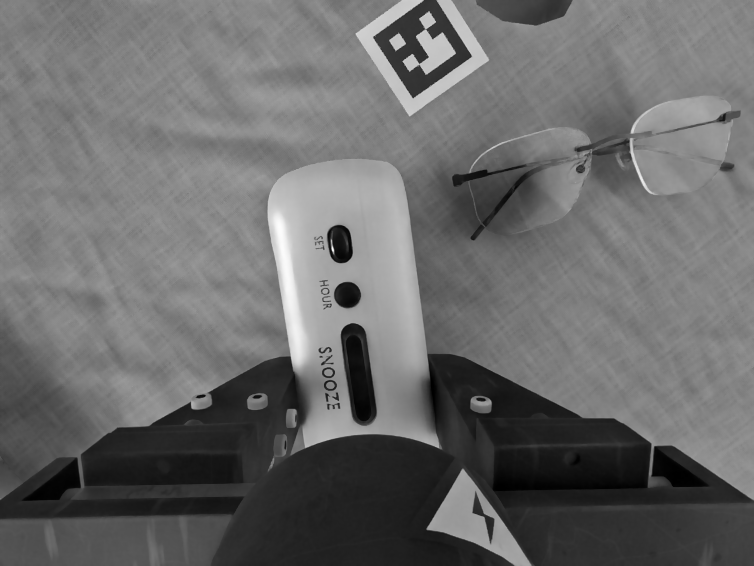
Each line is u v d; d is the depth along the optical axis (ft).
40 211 0.613
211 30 0.592
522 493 0.249
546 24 0.593
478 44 0.594
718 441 0.648
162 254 0.619
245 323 0.629
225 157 0.607
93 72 0.596
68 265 0.620
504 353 0.634
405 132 0.605
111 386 0.637
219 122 0.603
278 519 0.174
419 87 0.599
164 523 0.233
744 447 0.649
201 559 0.237
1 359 0.632
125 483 0.268
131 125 0.603
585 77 0.600
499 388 0.422
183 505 0.242
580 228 0.618
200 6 0.589
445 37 0.593
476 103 0.602
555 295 0.627
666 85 0.601
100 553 0.236
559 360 0.636
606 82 0.600
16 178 0.609
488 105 0.602
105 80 0.597
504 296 0.627
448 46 0.594
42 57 0.594
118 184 0.610
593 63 0.598
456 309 0.628
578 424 0.297
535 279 0.625
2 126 0.603
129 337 0.630
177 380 0.636
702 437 0.647
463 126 0.605
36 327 0.628
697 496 0.244
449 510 0.172
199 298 0.625
